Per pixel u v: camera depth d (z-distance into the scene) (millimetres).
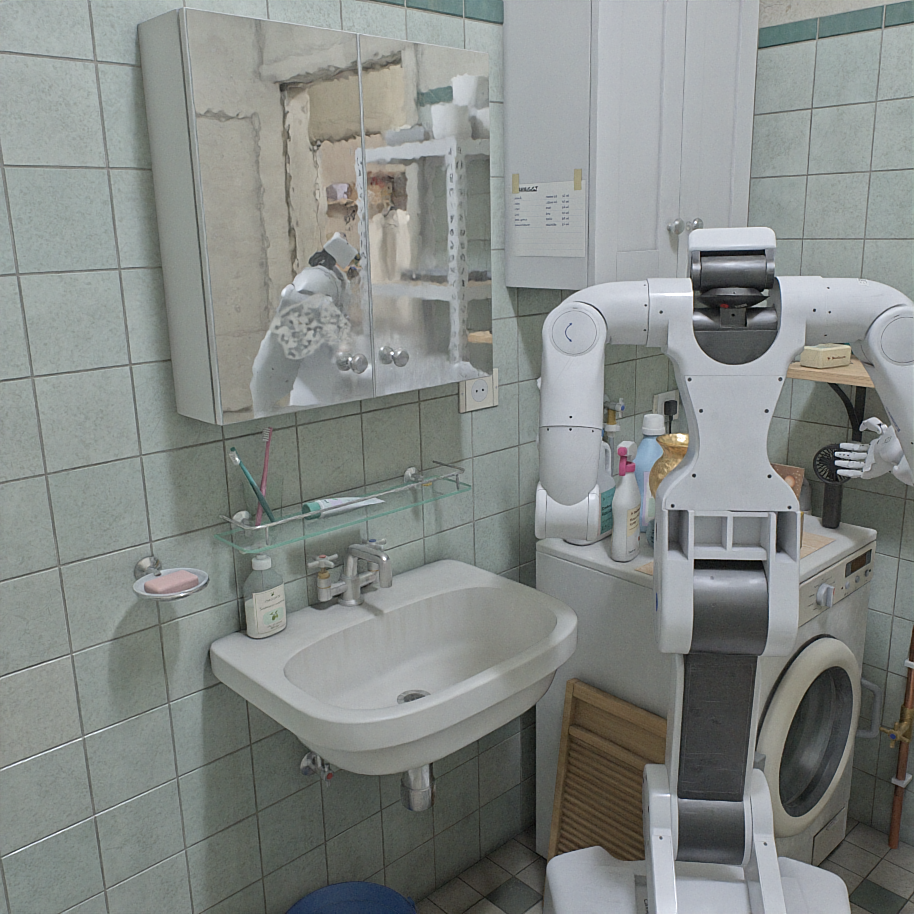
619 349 2291
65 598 1417
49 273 1321
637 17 1759
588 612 1957
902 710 2171
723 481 1319
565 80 1752
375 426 1788
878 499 2164
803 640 1891
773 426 2331
